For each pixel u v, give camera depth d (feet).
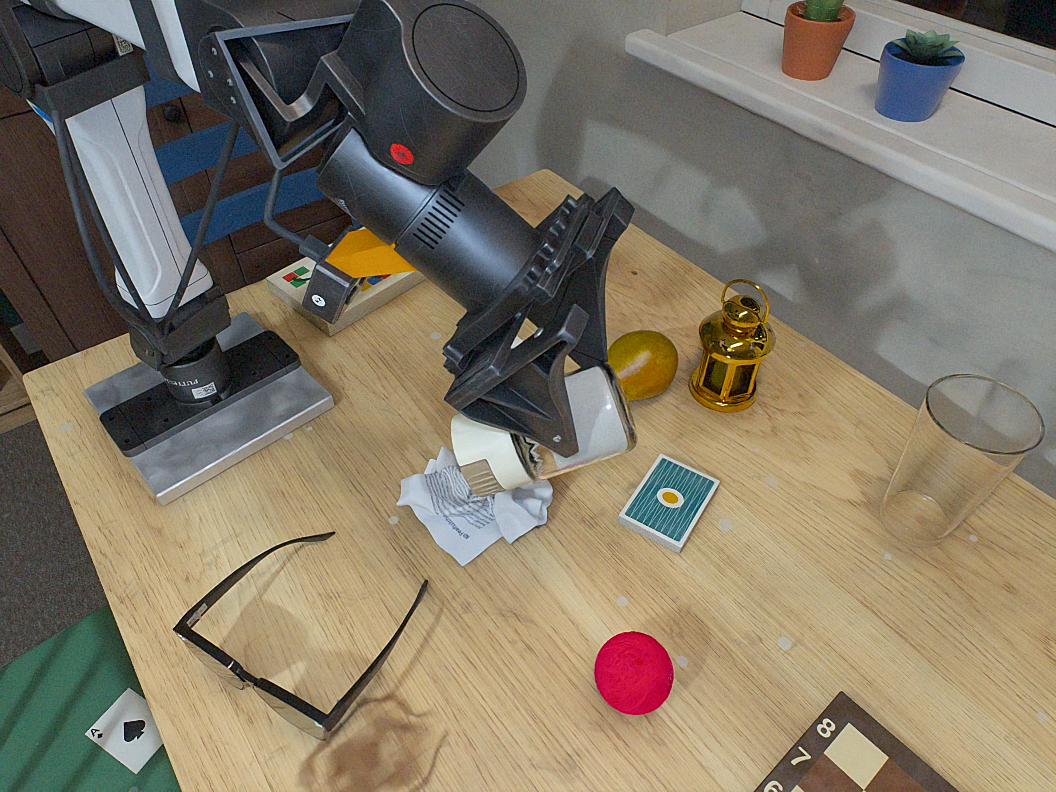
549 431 1.386
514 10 4.169
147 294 2.055
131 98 1.737
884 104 2.749
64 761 2.739
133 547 2.211
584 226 1.218
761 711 1.859
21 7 1.497
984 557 2.157
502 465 1.464
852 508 2.281
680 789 1.736
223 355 2.496
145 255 1.977
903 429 2.502
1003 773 1.753
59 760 2.742
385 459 2.435
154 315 2.098
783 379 2.673
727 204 3.518
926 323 2.942
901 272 2.931
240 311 2.972
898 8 3.065
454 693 1.898
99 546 2.215
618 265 3.160
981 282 2.686
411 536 2.228
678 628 2.015
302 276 3.009
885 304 3.056
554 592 2.094
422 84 0.925
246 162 5.367
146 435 2.398
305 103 1.101
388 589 2.106
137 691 2.918
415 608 1.982
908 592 2.082
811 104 2.854
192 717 1.863
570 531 2.234
